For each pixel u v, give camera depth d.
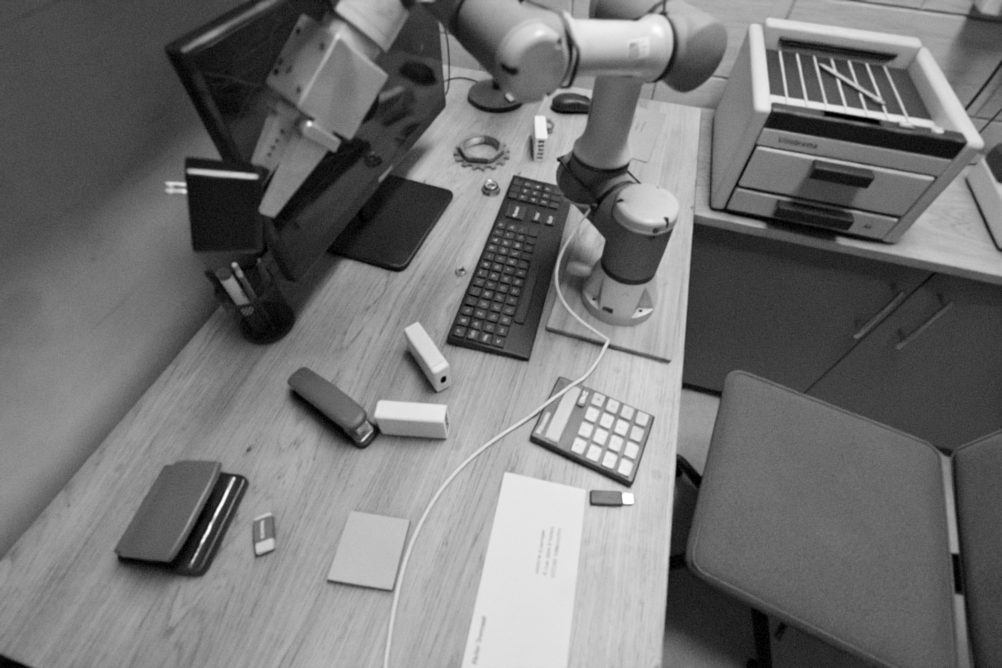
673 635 1.145
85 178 0.564
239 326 0.755
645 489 0.627
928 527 0.870
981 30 1.010
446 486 0.621
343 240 0.877
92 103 0.553
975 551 0.801
